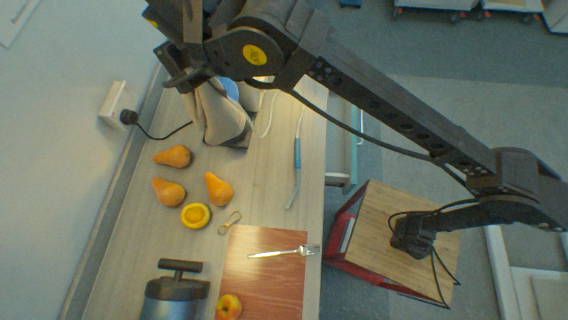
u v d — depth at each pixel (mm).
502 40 2190
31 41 462
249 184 750
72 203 580
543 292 1328
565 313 1216
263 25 213
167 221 708
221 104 514
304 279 649
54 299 557
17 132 453
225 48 236
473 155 317
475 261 1496
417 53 2132
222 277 651
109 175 687
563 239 1521
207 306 627
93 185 635
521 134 1829
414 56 2119
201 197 734
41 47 481
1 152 431
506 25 2261
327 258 1188
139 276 653
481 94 1967
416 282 798
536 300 1364
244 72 260
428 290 789
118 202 706
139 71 771
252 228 699
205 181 724
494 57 2115
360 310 1398
